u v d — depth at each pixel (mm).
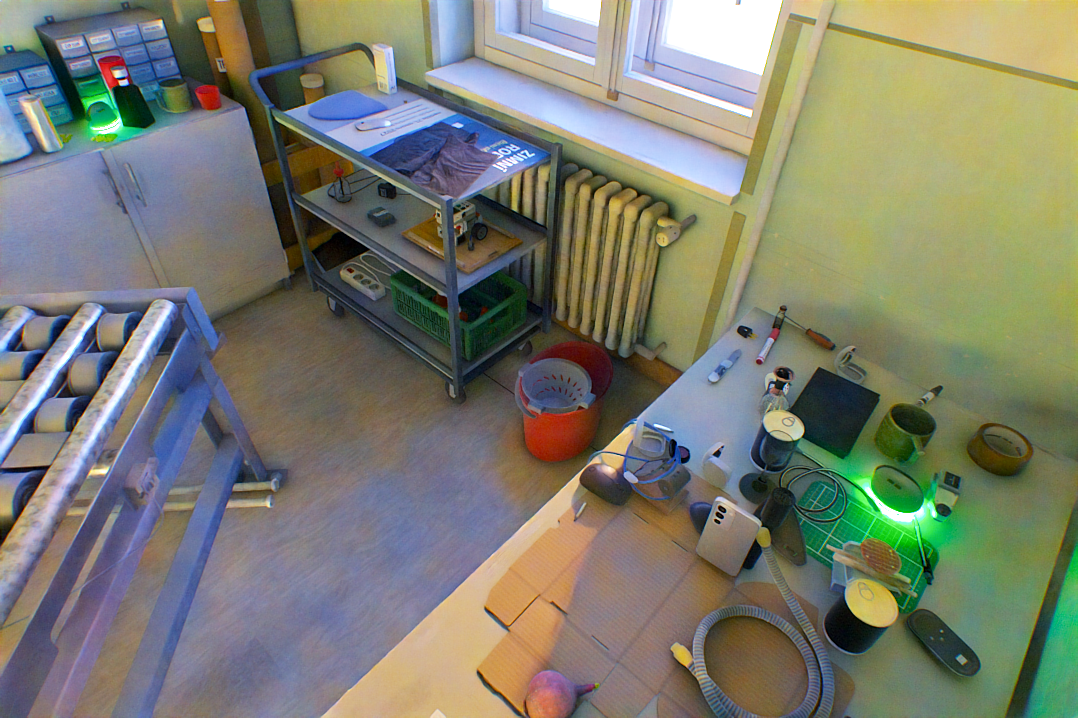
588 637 1037
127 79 2112
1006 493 1279
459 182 1838
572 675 994
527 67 2251
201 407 1697
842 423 1371
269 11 2598
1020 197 1312
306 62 2217
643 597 1090
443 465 2168
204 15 2429
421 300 2238
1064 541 1268
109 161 2032
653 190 2079
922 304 1549
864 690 997
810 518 1207
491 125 2118
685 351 2337
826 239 1627
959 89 1291
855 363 1540
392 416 2317
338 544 1941
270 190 2664
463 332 2170
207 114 2222
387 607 1806
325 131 2047
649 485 1238
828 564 1148
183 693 1626
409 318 2368
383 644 1731
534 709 908
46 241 2014
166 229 2276
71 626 1248
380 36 2380
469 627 1045
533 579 1106
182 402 1673
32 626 1016
